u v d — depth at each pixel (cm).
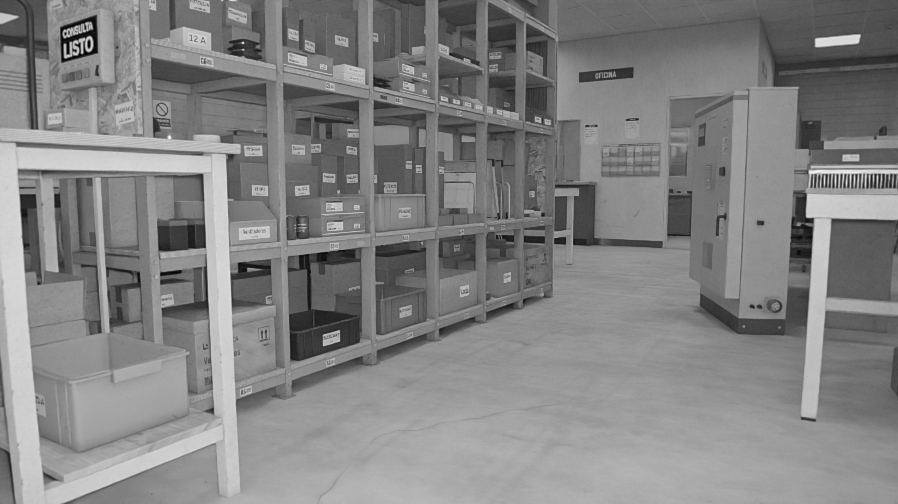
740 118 320.3
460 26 410.7
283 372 227.4
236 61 201.8
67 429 130.0
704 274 374.9
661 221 839.6
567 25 804.1
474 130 412.3
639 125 843.3
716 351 296.5
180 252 187.4
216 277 147.5
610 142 867.3
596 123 875.6
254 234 213.1
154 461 135.7
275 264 225.9
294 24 258.7
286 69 220.2
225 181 147.7
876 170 193.1
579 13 748.5
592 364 275.5
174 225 188.3
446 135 732.5
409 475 167.4
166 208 214.1
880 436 189.9
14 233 108.5
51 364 156.7
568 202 646.1
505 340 320.5
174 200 227.9
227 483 153.1
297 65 226.8
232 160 240.8
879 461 172.0
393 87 282.1
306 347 239.9
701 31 788.8
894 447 181.3
